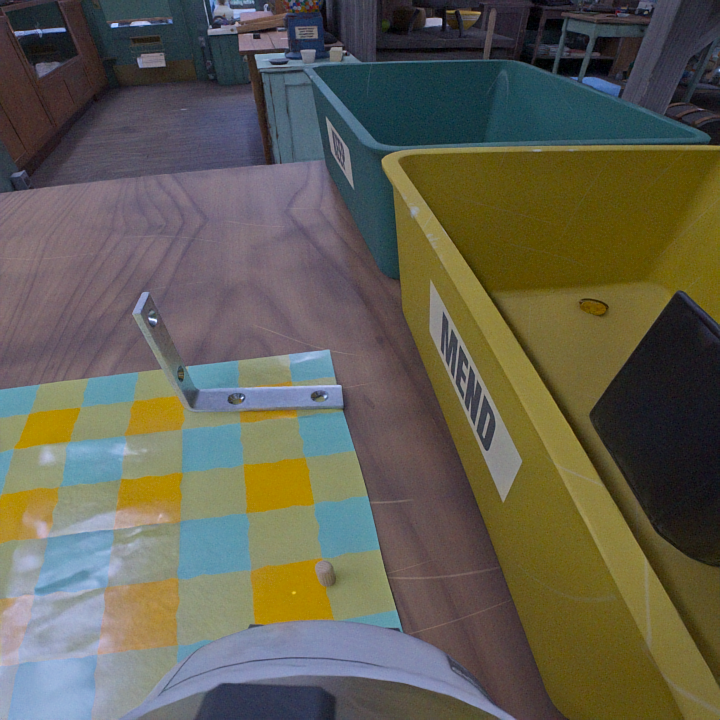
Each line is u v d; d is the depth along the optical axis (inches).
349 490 10.43
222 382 12.86
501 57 81.44
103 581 8.89
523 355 5.97
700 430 7.89
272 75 70.64
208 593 8.78
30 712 7.21
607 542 4.15
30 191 23.28
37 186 105.61
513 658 7.91
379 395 12.53
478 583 8.92
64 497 10.25
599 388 12.39
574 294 15.52
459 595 8.76
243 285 16.31
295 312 15.15
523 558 7.33
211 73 186.61
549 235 13.87
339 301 15.55
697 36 19.10
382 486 10.55
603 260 14.87
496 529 8.72
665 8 18.61
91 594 8.70
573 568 5.37
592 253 14.60
